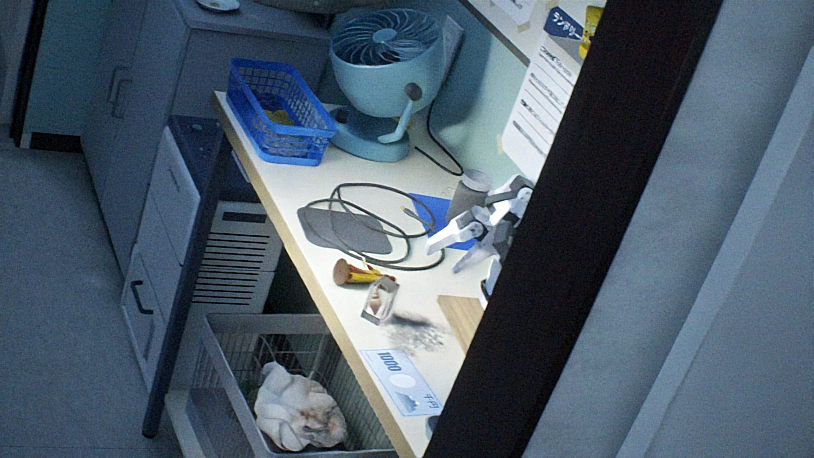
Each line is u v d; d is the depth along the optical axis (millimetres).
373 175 2226
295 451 2403
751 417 1163
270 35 2909
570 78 2096
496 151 2297
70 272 3181
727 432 1160
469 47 2417
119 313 3088
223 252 2646
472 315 1859
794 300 1090
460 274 1993
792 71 1019
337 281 1849
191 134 2749
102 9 3553
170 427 2752
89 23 3561
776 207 1011
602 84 1061
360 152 2268
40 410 2657
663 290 1101
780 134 1002
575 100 1096
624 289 1080
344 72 2212
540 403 1113
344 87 2244
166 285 2706
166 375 2615
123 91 3290
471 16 2420
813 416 1210
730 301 1053
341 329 1752
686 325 1091
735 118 1022
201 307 2701
